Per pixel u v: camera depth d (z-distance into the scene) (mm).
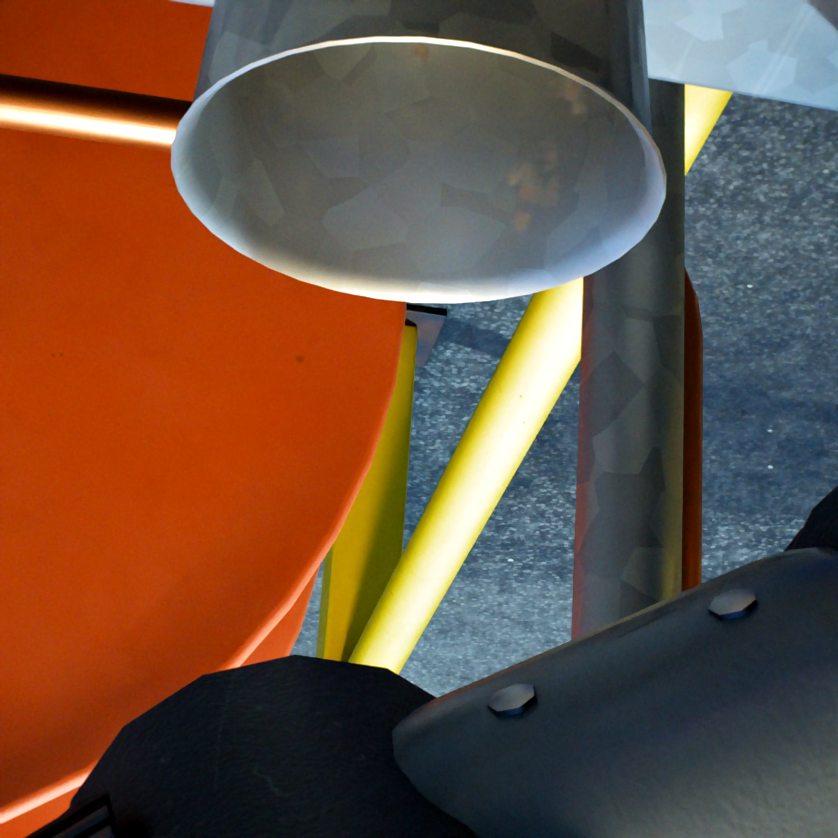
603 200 371
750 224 2123
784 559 99
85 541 525
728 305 2268
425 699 104
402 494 2242
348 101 394
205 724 99
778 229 2128
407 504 2769
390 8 321
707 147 2008
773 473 2625
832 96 435
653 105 464
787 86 433
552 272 377
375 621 1935
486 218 387
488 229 386
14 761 499
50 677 511
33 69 575
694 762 90
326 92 392
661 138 462
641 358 438
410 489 2727
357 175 389
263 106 380
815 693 90
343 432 550
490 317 2322
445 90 398
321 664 103
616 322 442
